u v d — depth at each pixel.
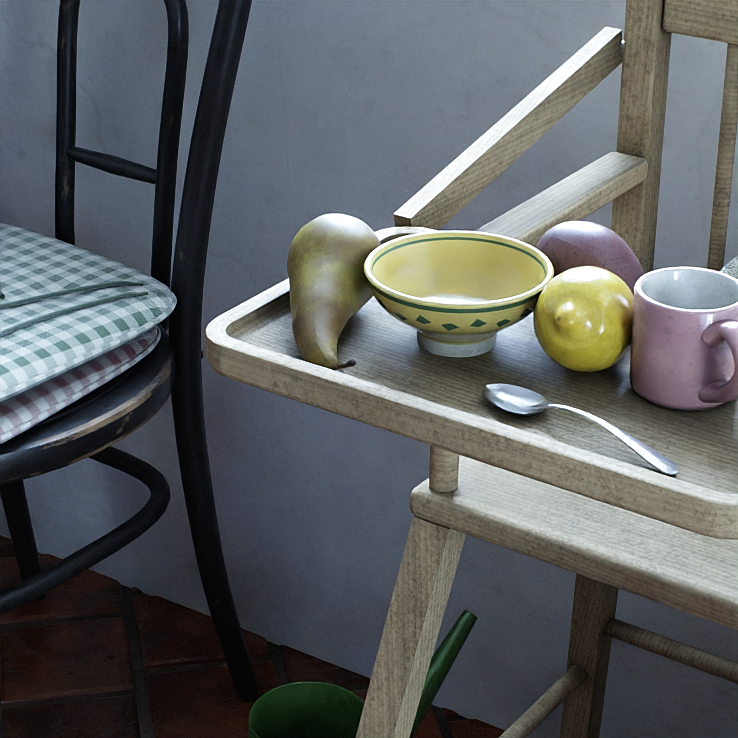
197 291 1.871
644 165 1.500
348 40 1.875
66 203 2.021
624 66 1.489
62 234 2.033
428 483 1.399
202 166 1.820
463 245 1.195
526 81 1.781
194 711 2.118
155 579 2.321
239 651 2.090
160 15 1.995
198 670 2.189
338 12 1.869
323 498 2.117
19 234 1.974
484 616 2.050
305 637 2.213
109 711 2.116
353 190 1.939
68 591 2.337
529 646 2.030
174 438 2.213
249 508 2.187
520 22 1.761
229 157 2.013
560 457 1.015
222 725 2.095
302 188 1.974
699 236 1.739
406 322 1.122
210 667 2.197
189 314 1.878
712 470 1.023
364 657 2.172
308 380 1.102
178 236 1.853
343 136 1.921
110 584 2.352
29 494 2.394
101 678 2.174
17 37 2.120
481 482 1.401
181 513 2.253
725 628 1.881
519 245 1.179
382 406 1.076
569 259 1.152
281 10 1.907
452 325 1.107
